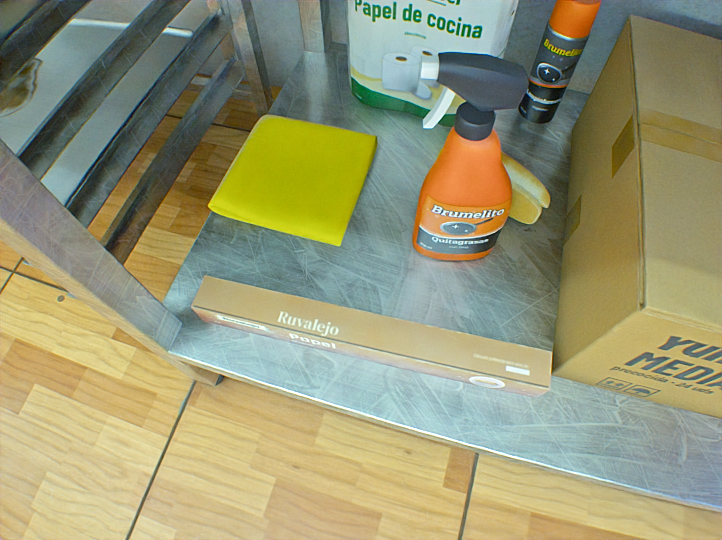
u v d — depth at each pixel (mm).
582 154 573
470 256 544
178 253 795
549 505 598
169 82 662
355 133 617
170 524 588
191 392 679
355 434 648
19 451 629
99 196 559
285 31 860
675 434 452
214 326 516
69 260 323
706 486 425
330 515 596
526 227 579
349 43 611
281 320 473
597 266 426
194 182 871
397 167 627
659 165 373
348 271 550
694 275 321
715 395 407
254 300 484
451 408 471
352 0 542
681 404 453
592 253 449
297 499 606
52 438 640
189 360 500
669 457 441
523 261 555
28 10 434
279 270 551
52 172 578
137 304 423
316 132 624
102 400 669
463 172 416
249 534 584
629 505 594
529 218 554
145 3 880
